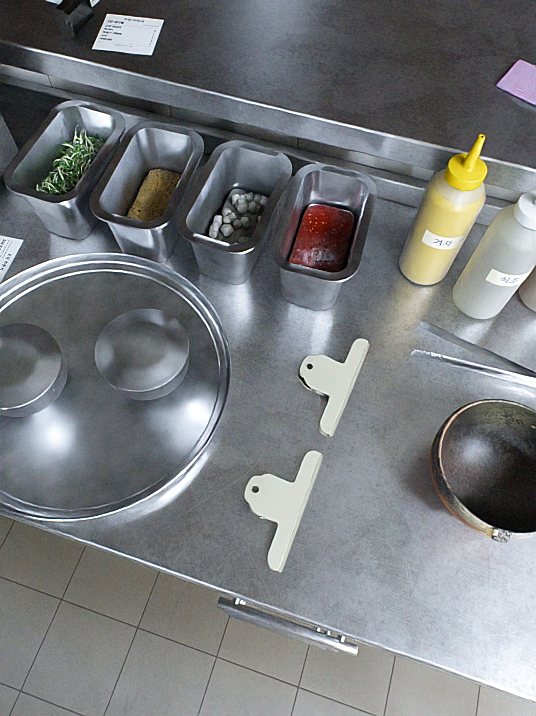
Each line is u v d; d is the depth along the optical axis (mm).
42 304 730
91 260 752
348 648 629
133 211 761
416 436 663
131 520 612
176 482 632
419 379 696
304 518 617
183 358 636
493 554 604
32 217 798
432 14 788
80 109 763
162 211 763
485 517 600
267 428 663
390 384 692
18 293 733
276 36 758
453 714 1259
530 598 585
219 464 642
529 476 618
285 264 649
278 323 728
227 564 593
